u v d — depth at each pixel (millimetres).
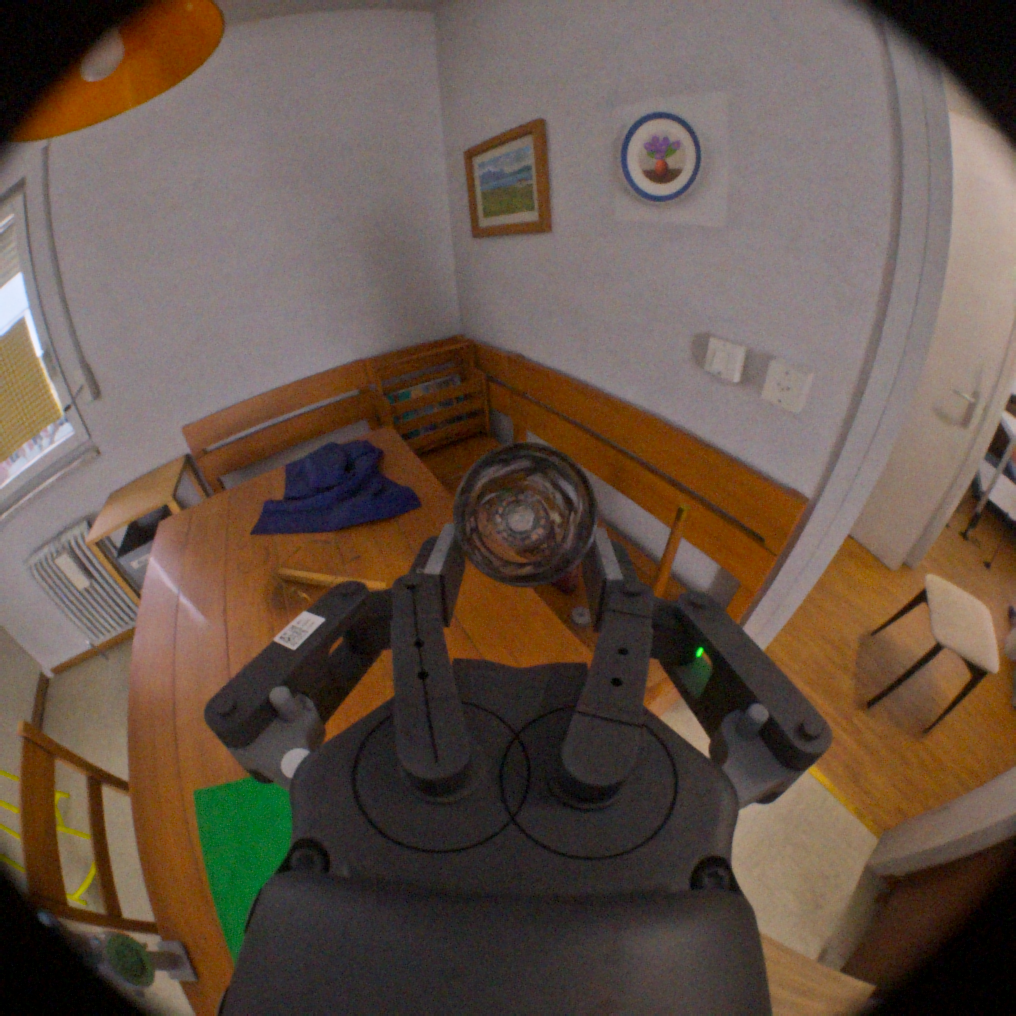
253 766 60
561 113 612
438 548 126
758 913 487
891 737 761
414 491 843
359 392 1452
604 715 57
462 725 56
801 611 1293
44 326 555
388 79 761
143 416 981
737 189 436
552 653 519
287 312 1141
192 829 274
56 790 481
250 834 294
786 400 527
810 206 349
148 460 1065
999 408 664
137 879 431
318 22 451
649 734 61
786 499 593
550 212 831
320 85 665
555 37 449
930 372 912
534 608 583
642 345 812
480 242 1166
